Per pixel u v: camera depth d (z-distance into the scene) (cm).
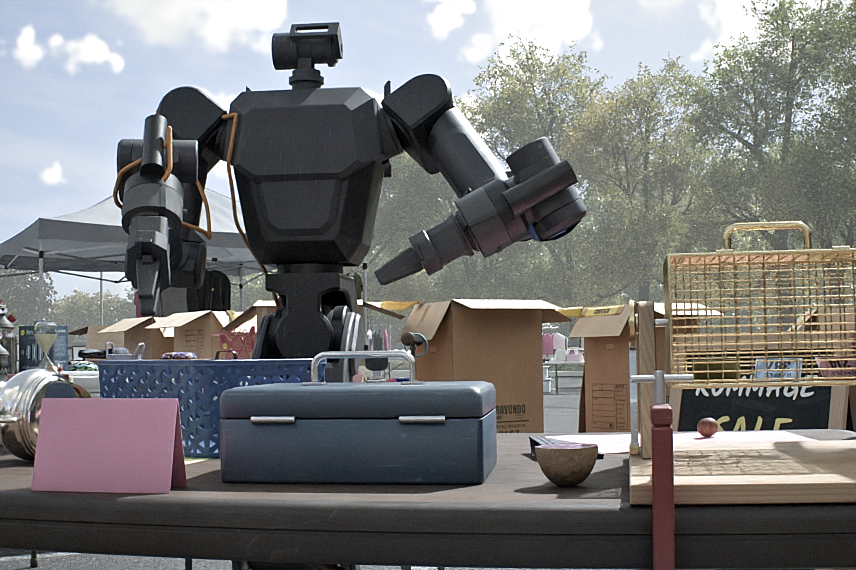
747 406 309.2
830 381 97.0
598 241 4679.3
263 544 85.2
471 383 104.6
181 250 172.4
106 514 87.9
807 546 77.3
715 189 4145.7
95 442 93.0
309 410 98.0
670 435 77.9
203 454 122.7
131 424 93.4
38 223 1009.7
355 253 183.2
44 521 89.1
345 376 174.0
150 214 149.4
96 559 438.7
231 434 98.8
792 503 78.7
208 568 422.1
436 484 96.3
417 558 82.8
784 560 77.6
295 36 183.2
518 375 633.7
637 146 4921.6
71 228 1025.1
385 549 83.3
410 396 96.9
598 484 94.0
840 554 76.8
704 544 78.7
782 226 108.9
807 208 3603.7
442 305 626.1
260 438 98.4
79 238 1028.9
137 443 92.7
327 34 182.8
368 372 313.2
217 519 86.0
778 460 94.1
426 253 138.4
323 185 178.4
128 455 92.4
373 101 181.2
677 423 325.6
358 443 97.2
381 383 109.4
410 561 83.0
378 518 83.5
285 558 84.9
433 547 82.6
